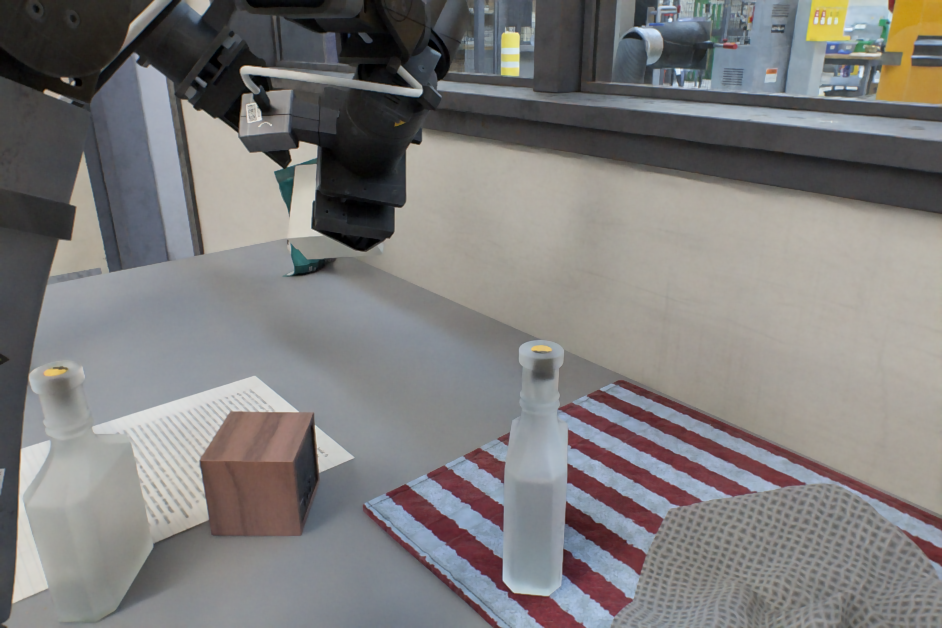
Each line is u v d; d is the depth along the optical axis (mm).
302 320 922
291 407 707
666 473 596
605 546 512
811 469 601
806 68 6429
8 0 220
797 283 618
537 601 463
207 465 504
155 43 589
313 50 1507
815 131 552
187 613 459
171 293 1017
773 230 623
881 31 11118
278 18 1432
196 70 583
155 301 987
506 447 634
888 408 585
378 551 514
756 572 481
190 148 1718
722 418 714
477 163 909
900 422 580
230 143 1519
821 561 476
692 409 697
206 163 1659
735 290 667
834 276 592
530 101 778
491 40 8965
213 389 743
